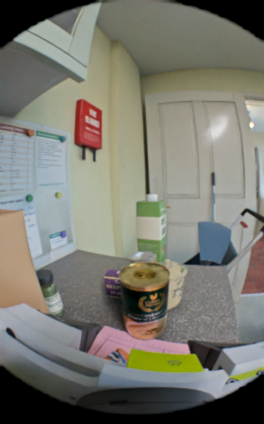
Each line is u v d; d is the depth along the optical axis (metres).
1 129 0.316
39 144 0.463
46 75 0.220
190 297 0.330
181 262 1.359
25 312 0.063
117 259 0.570
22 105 0.306
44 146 0.484
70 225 0.629
